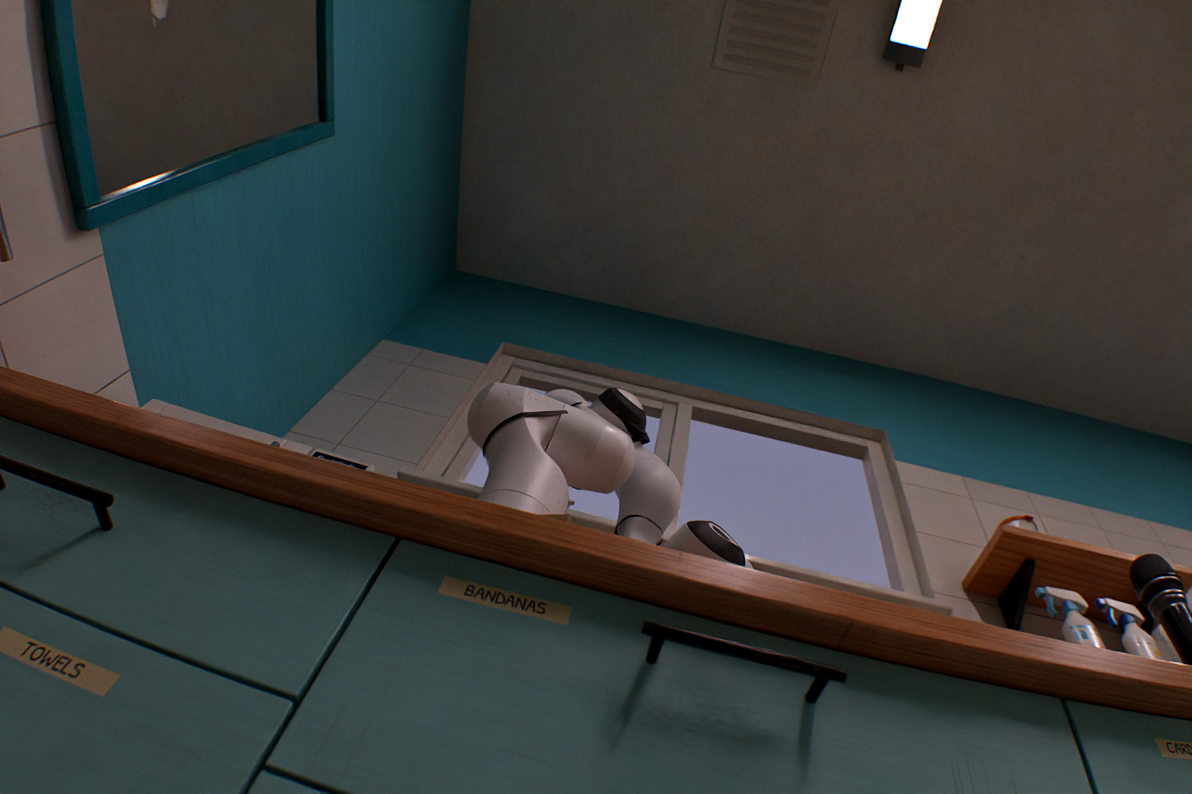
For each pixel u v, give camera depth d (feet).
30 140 2.434
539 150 7.215
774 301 7.567
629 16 6.351
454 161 7.260
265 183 4.119
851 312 7.449
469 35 6.728
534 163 7.300
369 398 5.677
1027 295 6.925
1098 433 7.154
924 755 1.555
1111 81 5.696
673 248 7.484
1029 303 6.964
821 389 6.998
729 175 6.954
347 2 4.445
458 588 1.796
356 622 1.657
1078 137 6.024
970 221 6.674
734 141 6.769
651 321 7.770
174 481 1.955
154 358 3.511
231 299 4.073
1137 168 6.024
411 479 4.828
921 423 6.717
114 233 3.023
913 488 5.747
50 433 2.030
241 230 4.003
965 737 1.609
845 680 1.576
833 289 7.356
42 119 2.462
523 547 1.852
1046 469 6.337
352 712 1.456
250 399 4.537
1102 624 4.621
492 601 1.777
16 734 1.242
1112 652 1.760
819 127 6.530
